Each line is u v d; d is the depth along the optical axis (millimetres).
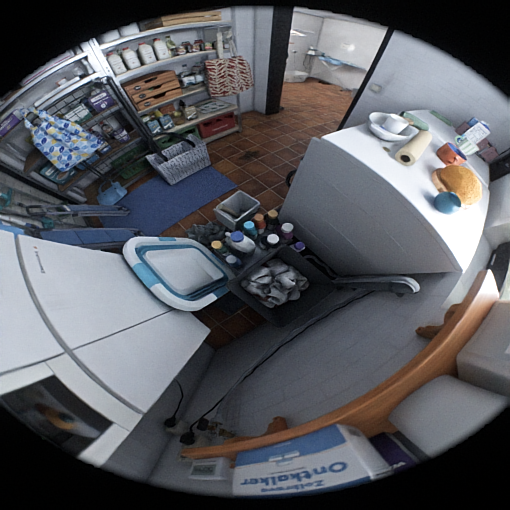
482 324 115
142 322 425
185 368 821
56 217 1011
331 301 948
